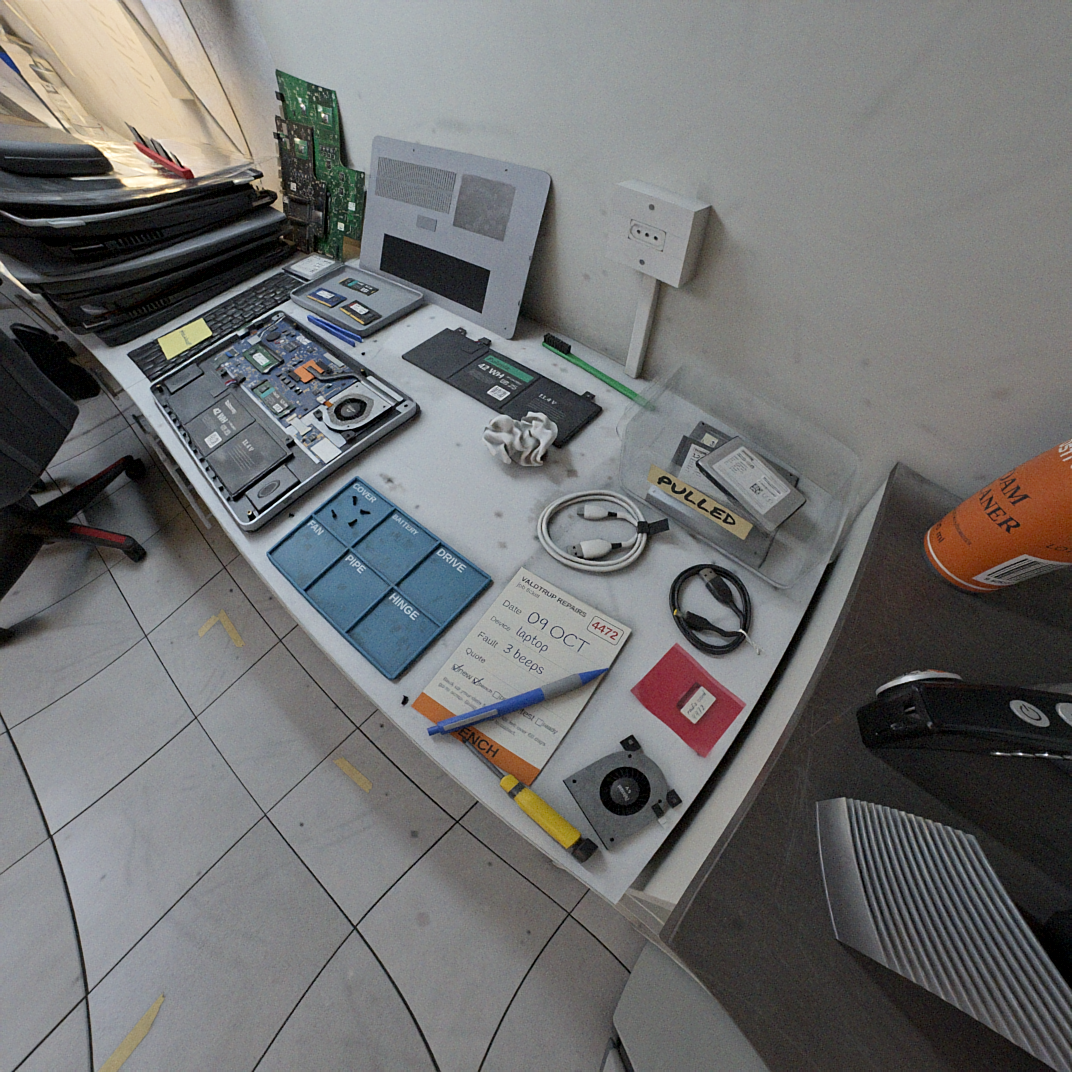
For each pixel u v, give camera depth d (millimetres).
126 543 1177
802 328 418
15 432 925
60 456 1491
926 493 397
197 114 871
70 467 1463
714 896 222
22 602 1171
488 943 806
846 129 306
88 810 906
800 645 410
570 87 402
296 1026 745
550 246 560
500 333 633
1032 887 235
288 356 594
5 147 542
